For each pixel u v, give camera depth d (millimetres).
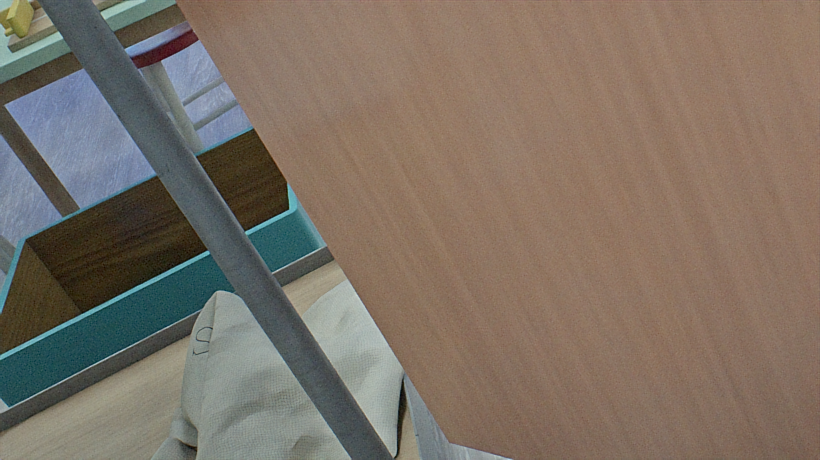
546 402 686
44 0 624
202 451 945
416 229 641
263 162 1617
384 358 1015
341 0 549
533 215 576
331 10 557
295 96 620
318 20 568
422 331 710
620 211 539
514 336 658
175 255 1616
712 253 523
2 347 1341
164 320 1336
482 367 699
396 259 672
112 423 1138
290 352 750
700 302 550
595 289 588
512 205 580
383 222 654
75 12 632
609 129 507
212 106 2284
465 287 652
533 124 532
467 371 712
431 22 525
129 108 659
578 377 649
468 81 537
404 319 713
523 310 636
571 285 597
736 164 480
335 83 594
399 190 625
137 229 1584
